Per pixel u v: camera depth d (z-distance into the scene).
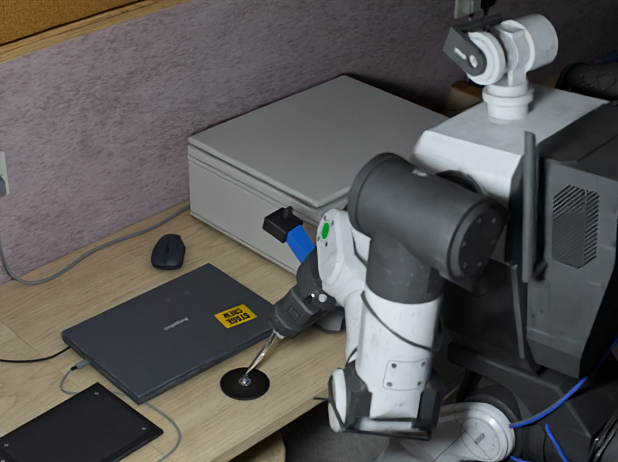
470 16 2.753
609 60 2.745
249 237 2.104
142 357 1.796
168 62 2.128
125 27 2.017
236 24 2.220
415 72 2.717
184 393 1.760
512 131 1.295
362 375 1.290
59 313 1.938
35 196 2.016
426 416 1.315
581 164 1.205
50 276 2.027
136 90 2.097
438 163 1.290
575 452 1.398
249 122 2.188
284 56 2.358
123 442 1.642
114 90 2.058
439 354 2.049
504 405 1.457
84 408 1.705
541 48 1.304
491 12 2.857
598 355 1.353
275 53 2.335
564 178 1.210
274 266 2.079
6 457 1.602
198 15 2.136
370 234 1.231
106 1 1.946
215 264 2.081
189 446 1.654
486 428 1.461
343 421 1.334
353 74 2.548
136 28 2.037
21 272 2.060
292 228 1.615
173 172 2.254
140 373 1.760
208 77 2.222
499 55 1.265
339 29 2.452
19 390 1.753
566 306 1.277
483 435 1.469
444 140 1.295
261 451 1.908
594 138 1.262
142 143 2.162
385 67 2.623
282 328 1.630
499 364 1.438
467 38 1.281
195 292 1.958
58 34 1.859
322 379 1.797
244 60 2.277
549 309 1.296
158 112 2.161
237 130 2.158
